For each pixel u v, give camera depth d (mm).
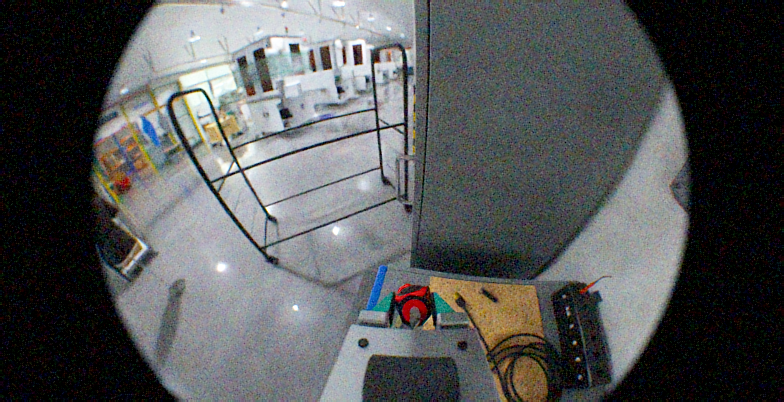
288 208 1689
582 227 293
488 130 242
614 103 148
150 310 679
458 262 471
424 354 77
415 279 323
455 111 239
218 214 1642
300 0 2912
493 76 195
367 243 1345
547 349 183
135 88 2945
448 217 372
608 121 166
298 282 1091
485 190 308
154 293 803
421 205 387
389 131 3118
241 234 1420
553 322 214
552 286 266
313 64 4410
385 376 57
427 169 313
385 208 1633
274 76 2545
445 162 295
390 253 1267
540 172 255
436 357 68
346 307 968
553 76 167
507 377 167
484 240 390
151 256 1090
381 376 57
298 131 3576
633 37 85
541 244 354
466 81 210
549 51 151
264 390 542
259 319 861
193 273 1044
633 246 156
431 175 318
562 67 156
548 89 180
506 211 323
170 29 1576
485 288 289
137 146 3575
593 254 245
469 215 354
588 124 182
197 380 461
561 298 221
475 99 221
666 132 102
